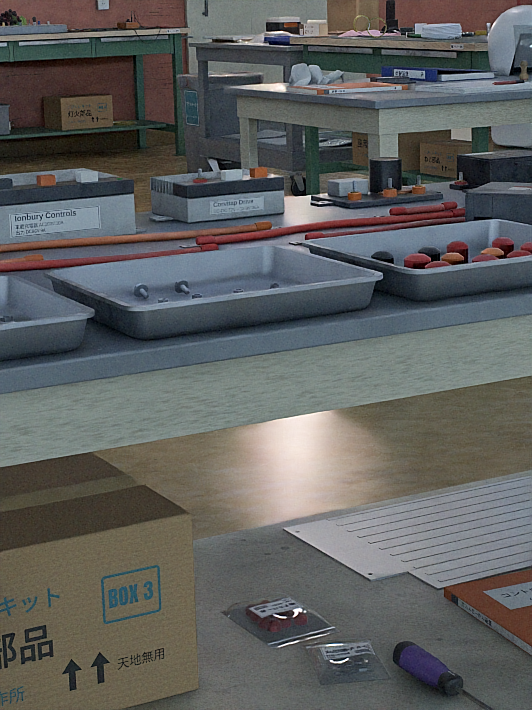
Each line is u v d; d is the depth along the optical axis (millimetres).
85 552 1725
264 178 2139
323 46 7216
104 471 1945
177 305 1398
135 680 1789
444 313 1524
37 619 1712
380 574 2170
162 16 10434
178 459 3537
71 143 10300
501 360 1607
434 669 1809
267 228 2017
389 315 1494
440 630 1984
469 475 3366
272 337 1436
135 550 1756
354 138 7471
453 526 2352
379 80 4913
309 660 1906
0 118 9570
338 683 1841
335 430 3732
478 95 4340
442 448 3565
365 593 2111
